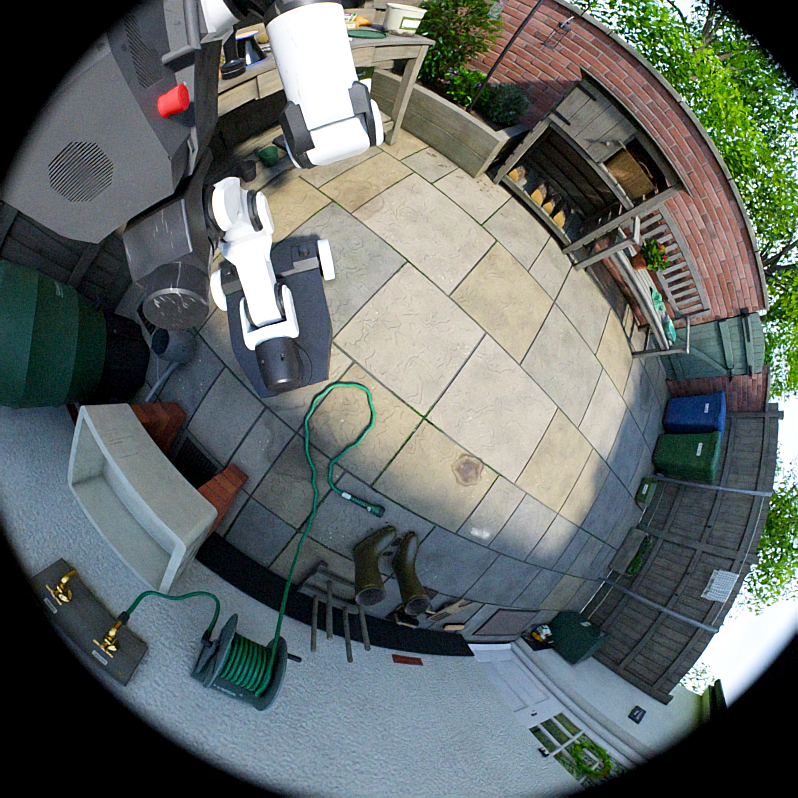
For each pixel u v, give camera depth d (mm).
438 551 1143
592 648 804
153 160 77
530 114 1168
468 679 592
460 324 1318
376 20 470
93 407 267
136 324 685
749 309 809
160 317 213
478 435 1285
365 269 1188
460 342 1307
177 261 202
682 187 625
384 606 994
